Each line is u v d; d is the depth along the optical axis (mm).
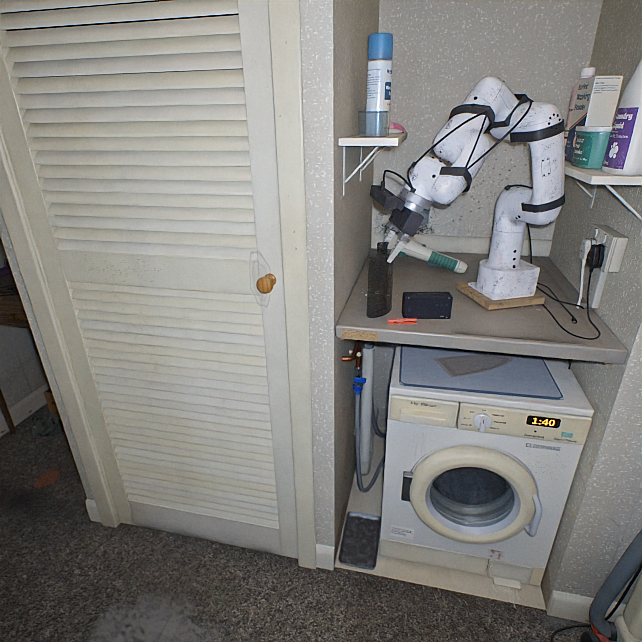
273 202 967
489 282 1173
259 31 832
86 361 1302
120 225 1086
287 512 1381
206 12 842
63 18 912
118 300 1183
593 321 1078
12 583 1413
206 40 875
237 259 1050
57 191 1103
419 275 1412
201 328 1159
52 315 1237
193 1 856
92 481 1513
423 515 1291
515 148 1478
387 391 2001
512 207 1079
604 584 1028
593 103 1012
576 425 1096
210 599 1357
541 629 1265
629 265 976
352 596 1360
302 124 870
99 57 923
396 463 1285
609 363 1017
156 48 894
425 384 1177
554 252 1528
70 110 1004
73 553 1509
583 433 1101
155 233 1086
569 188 1427
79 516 1651
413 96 1482
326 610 1322
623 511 1108
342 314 1137
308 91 864
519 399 1120
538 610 1314
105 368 1315
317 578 1415
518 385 1167
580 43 1323
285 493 1347
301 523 1361
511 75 1395
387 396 2012
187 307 1141
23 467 1891
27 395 2221
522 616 1299
